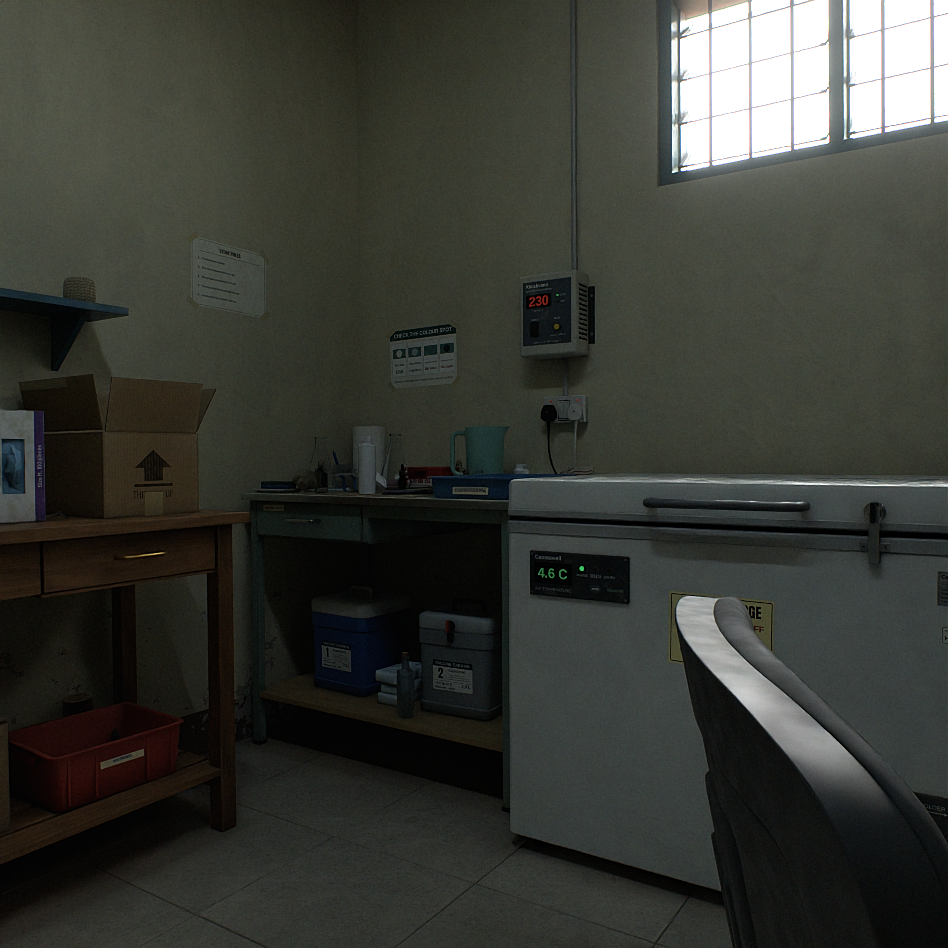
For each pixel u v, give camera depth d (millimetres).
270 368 2755
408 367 3001
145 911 1649
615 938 1550
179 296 2451
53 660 2133
